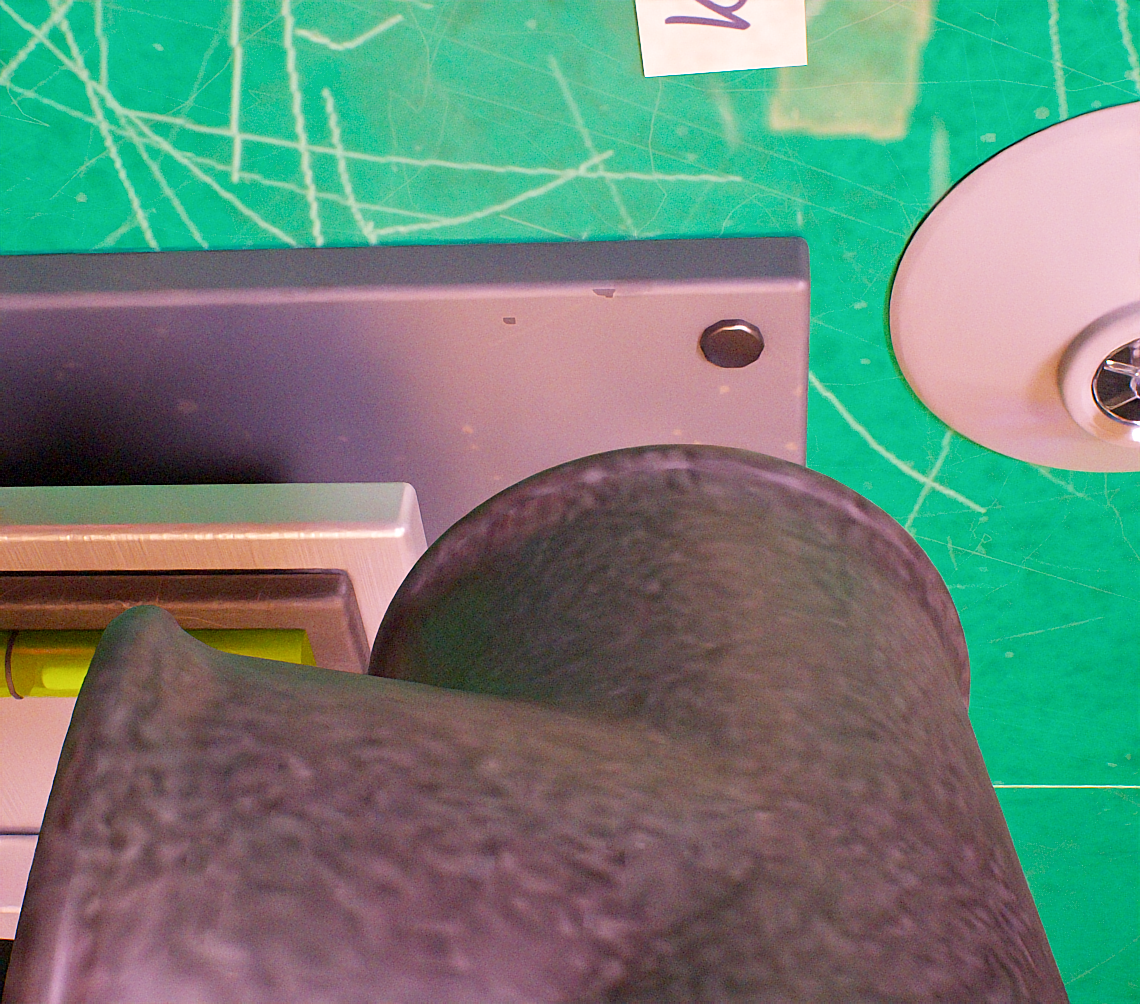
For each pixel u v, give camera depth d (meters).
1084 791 0.406
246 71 0.274
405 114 0.278
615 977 0.089
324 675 0.103
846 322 0.305
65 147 0.286
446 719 0.100
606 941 0.090
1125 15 0.259
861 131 0.276
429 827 0.092
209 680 0.098
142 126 0.283
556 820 0.094
